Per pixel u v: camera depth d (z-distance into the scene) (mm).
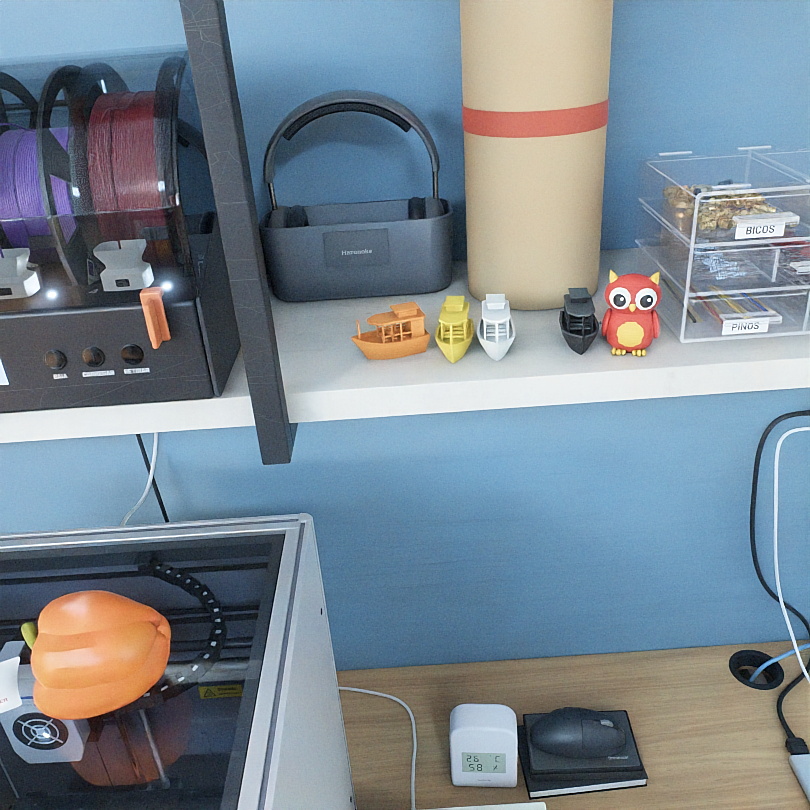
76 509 989
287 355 652
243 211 499
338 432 943
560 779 936
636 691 1064
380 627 1096
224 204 497
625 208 820
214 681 791
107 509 990
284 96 760
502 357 620
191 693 798
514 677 1100
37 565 687
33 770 851
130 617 507
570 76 609
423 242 725
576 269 690
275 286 755
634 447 963
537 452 963
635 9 730
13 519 994
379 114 686
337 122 773
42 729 613
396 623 1093
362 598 1070
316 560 714
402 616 1087
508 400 597
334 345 663
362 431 943
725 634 1118
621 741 937
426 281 745
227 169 486
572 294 622
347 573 1048
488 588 1066
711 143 790
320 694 680
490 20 602
